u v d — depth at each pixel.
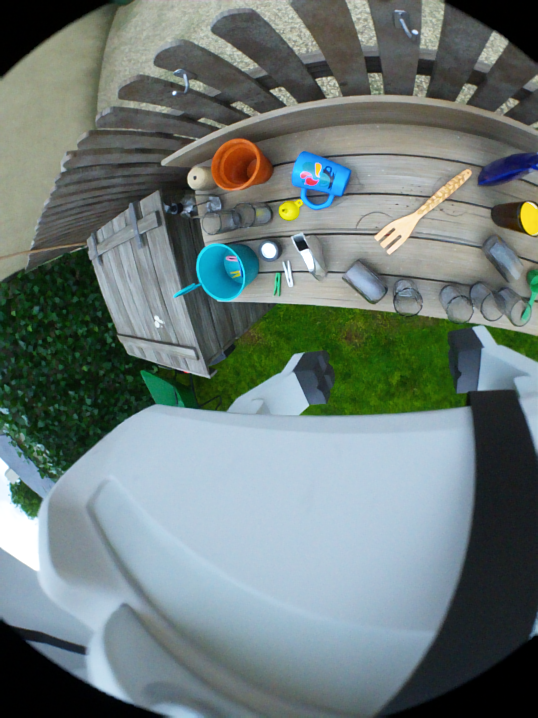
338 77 0.204
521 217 0.176
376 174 0.363
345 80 0.212
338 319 1.453
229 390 2.452
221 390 2.524
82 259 1.770
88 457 0.058
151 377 2.149
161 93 0.191
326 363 0.093
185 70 0.143
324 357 0.092
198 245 0.846
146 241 0.732
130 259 0.829
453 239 0.362
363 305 0.554
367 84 0.213
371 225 0.437
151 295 0.890
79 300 1.827
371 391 1.673
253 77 0.222
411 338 1.309
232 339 1.172
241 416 0.059
